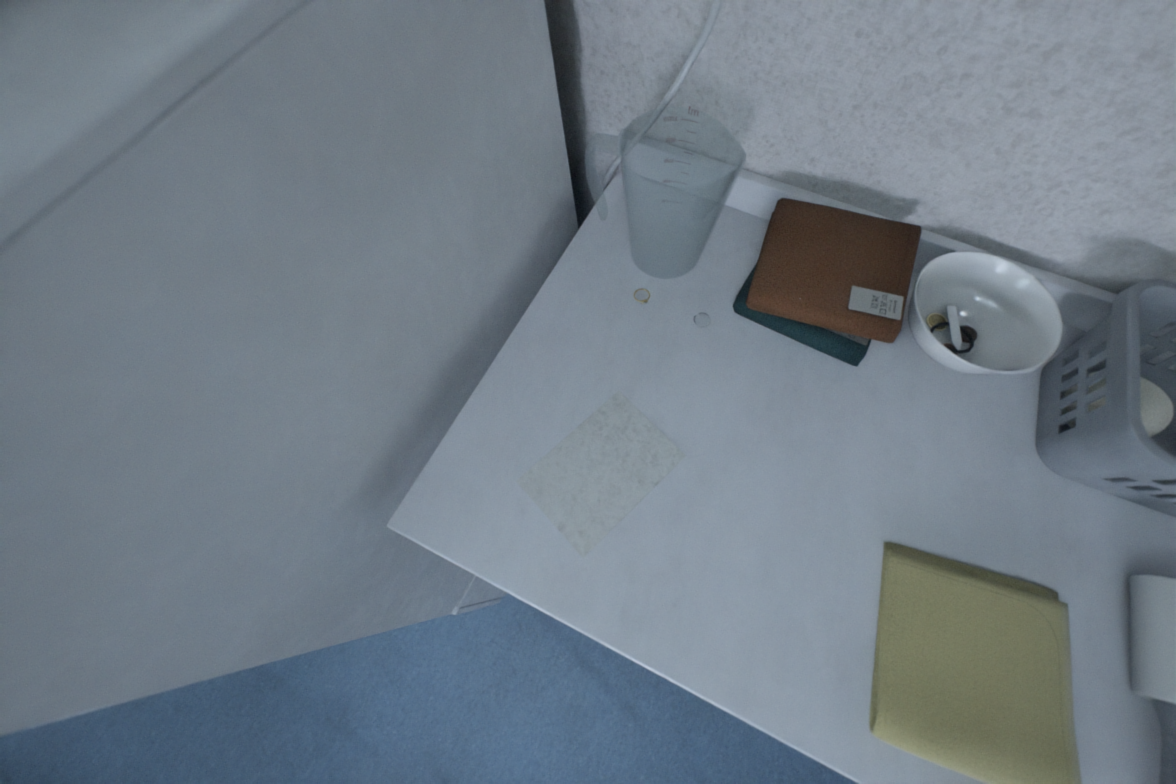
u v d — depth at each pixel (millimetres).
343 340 348
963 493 450
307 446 358
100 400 223
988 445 469
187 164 217
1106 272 469
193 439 273
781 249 467
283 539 376
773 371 500
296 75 244
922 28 366
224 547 325
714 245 566
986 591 405
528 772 1090
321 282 310
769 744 1110
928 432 474
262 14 220
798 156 507
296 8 232
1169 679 356
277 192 260
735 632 404
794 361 505
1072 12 323
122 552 262
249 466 317
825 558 427
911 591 405
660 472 457
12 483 205
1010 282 484
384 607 593
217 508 307
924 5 354
